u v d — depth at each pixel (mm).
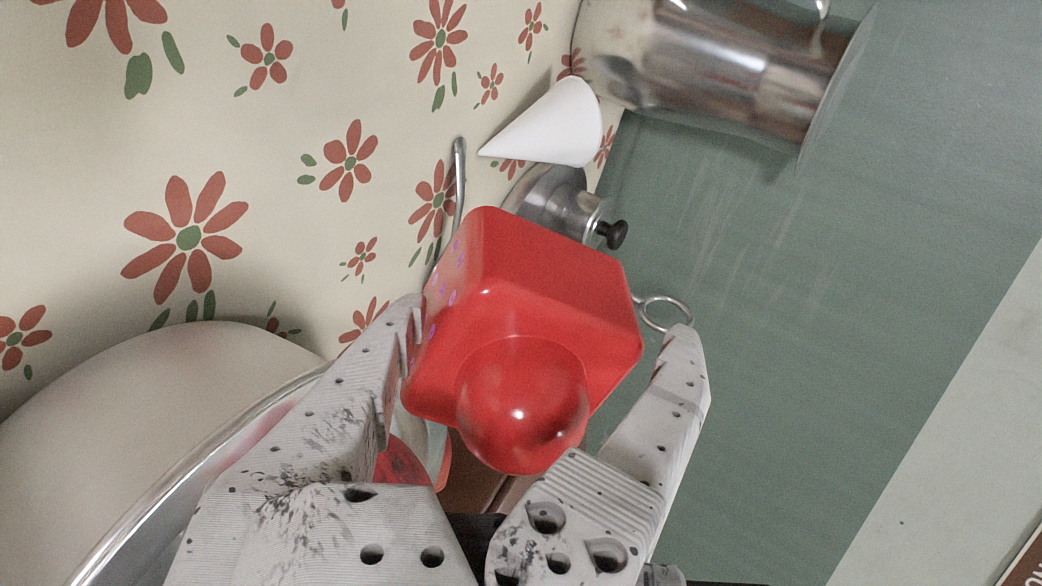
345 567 93
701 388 145
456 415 158
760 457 765
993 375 650
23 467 250
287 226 369
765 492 770
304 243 386
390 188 434
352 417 131
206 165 307
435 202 488
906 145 645
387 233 453
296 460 120
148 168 284
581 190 658
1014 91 602
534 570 94
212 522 106
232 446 234
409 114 418
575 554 96
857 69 651
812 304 709
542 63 535
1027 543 663
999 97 607
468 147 494
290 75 326
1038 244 615
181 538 252
